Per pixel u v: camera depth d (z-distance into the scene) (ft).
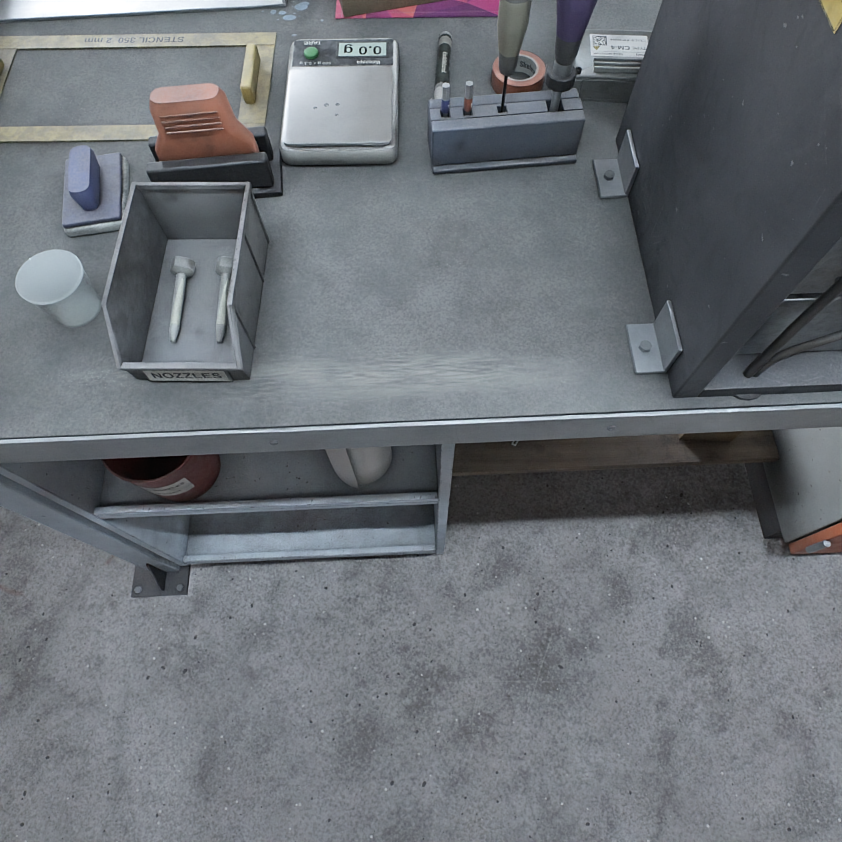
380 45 2.256
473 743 4.015
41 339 1.873
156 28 2.418
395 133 2.093
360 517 4.244
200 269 1.958
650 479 4.700
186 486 2.865
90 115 2.238
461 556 4.487
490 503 4.639
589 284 1.931
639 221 1.967
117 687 4.167
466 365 1.824
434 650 4.239
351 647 4.252
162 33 2.407
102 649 4.262
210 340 1.857
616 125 2.193
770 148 1.243
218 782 3.943
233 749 4.015
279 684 4.165
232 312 1.635
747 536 4.524
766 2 1.236
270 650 4.249
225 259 1.880
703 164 1.527
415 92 2.267
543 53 2.342
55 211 2.066
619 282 1.933
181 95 1.800
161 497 3.076
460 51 2.350
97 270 1.970
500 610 4.338
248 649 4.253
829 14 1.054
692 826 3.825
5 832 3.848
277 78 2.303
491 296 1.917
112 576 4.456
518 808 3.871
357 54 2.239
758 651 4.216
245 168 1.979
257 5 2.448
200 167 1.959
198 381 1.812
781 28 1.191
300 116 2.094
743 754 3.976
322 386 1.802
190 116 1.827
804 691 4.116
